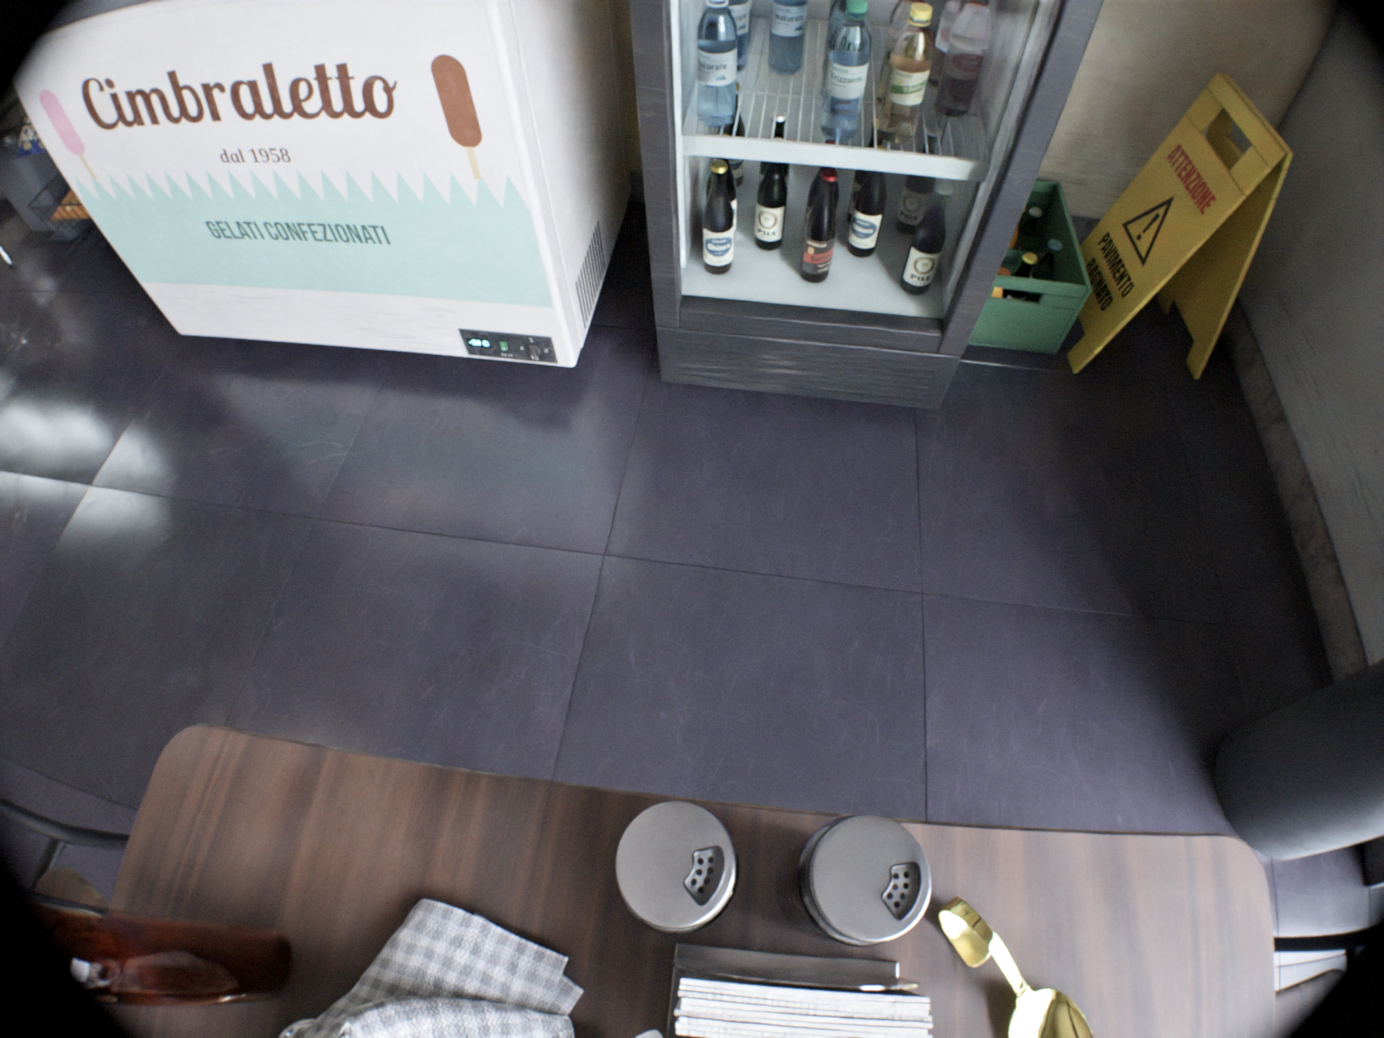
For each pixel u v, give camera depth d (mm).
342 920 360
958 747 1127
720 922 364
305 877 372
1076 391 1543
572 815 394
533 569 1304
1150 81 1432
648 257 1786
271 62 957
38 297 1762
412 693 1175
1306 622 1233
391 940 345
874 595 1275
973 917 331
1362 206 1177
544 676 1194
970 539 1339
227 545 1329
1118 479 1414
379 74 965
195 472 1425
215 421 1501
